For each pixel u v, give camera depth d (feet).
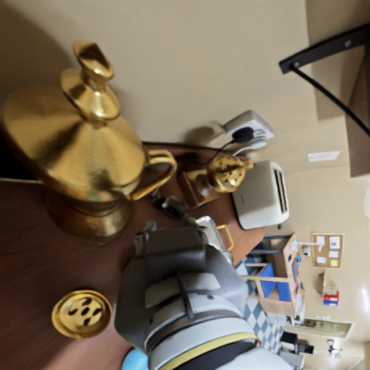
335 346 12.405
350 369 15.703
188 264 0.192
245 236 1.885
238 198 1.444
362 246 5.351
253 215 1.527
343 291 7.464
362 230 4.906
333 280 7.254
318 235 5.904
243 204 1.473
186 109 0.350
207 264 0.268
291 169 3.630
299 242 5.978
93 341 0.348
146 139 0.414
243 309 0.288
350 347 11.595
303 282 8.218
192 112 0.389
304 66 0.225
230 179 0.777
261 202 1.390
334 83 0.307
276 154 1.761
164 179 0.437
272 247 6.798
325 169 3.948
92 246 0.363
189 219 0.488
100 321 0.392
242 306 0.273
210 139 0.775
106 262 0.447
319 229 5.731
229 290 0.233
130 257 0.591
